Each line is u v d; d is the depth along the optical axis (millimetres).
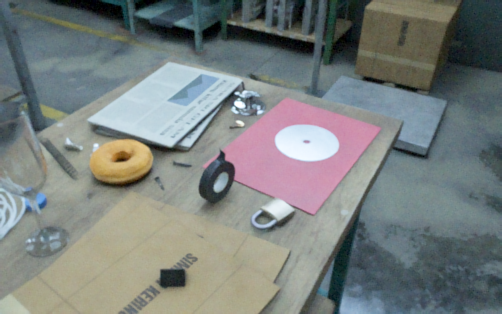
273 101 997
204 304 566
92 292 578
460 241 1760
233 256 635
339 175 788
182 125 869
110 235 656
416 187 2011
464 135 2348
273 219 691
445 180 2054
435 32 2387
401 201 1936
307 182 772
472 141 2306
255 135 883
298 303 583
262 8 3298
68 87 2685
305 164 812
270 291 583
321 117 941
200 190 698
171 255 628
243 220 700
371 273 1628
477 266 1663
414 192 1984
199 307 563
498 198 1963
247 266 622
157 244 643
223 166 704
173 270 581
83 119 924
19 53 2081
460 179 2062
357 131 900
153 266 612
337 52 3154
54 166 800
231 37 3337
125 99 944
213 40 3287
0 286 599
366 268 1645
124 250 634
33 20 3518
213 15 3259
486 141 2308
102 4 3841
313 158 825
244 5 3102
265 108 970
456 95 2686
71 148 840
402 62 2554
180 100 945
